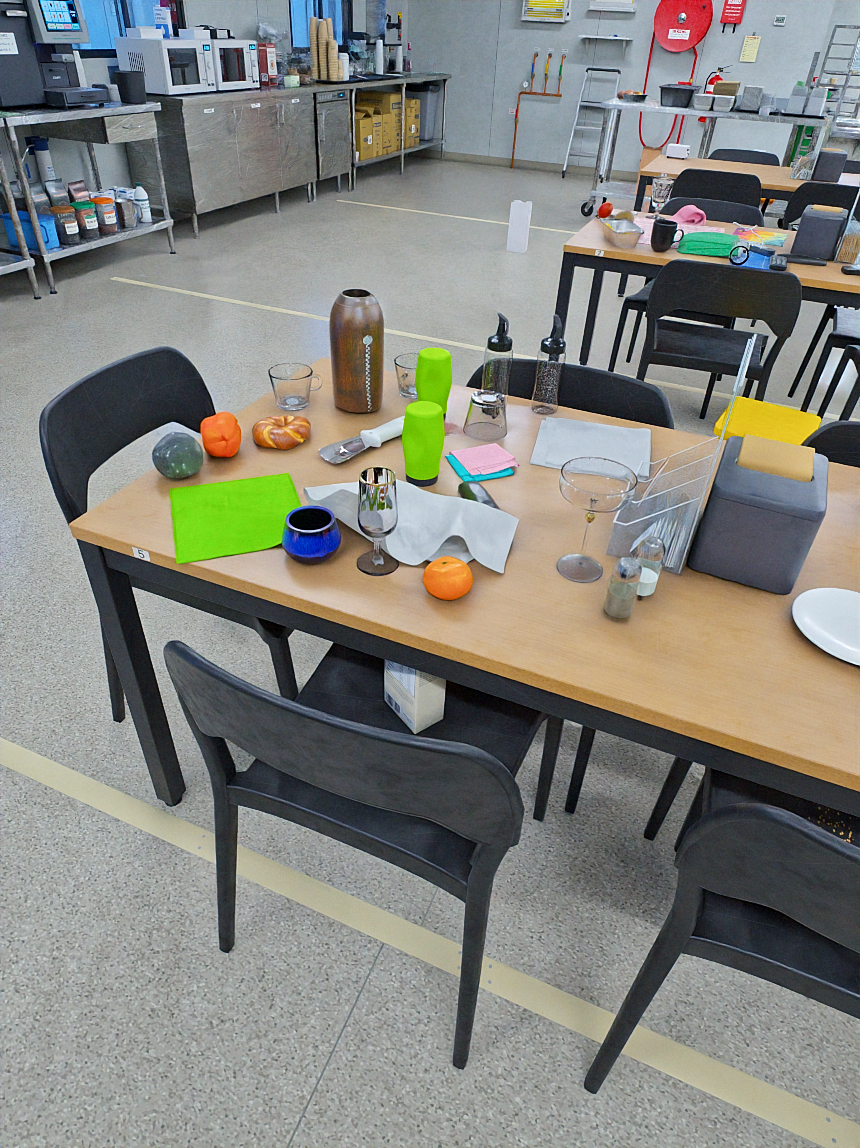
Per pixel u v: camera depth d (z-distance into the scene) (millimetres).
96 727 1725
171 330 3869
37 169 4647
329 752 800
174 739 1707
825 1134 1142
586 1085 1171
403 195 7121
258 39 6193
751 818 720
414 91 8371
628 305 3170
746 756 861
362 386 1435
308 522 1101
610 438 1430
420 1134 1122
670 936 939
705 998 1298
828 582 1087
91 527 1119
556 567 1088
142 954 1317
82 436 1413
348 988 1286
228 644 1971
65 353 3554
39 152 4545
